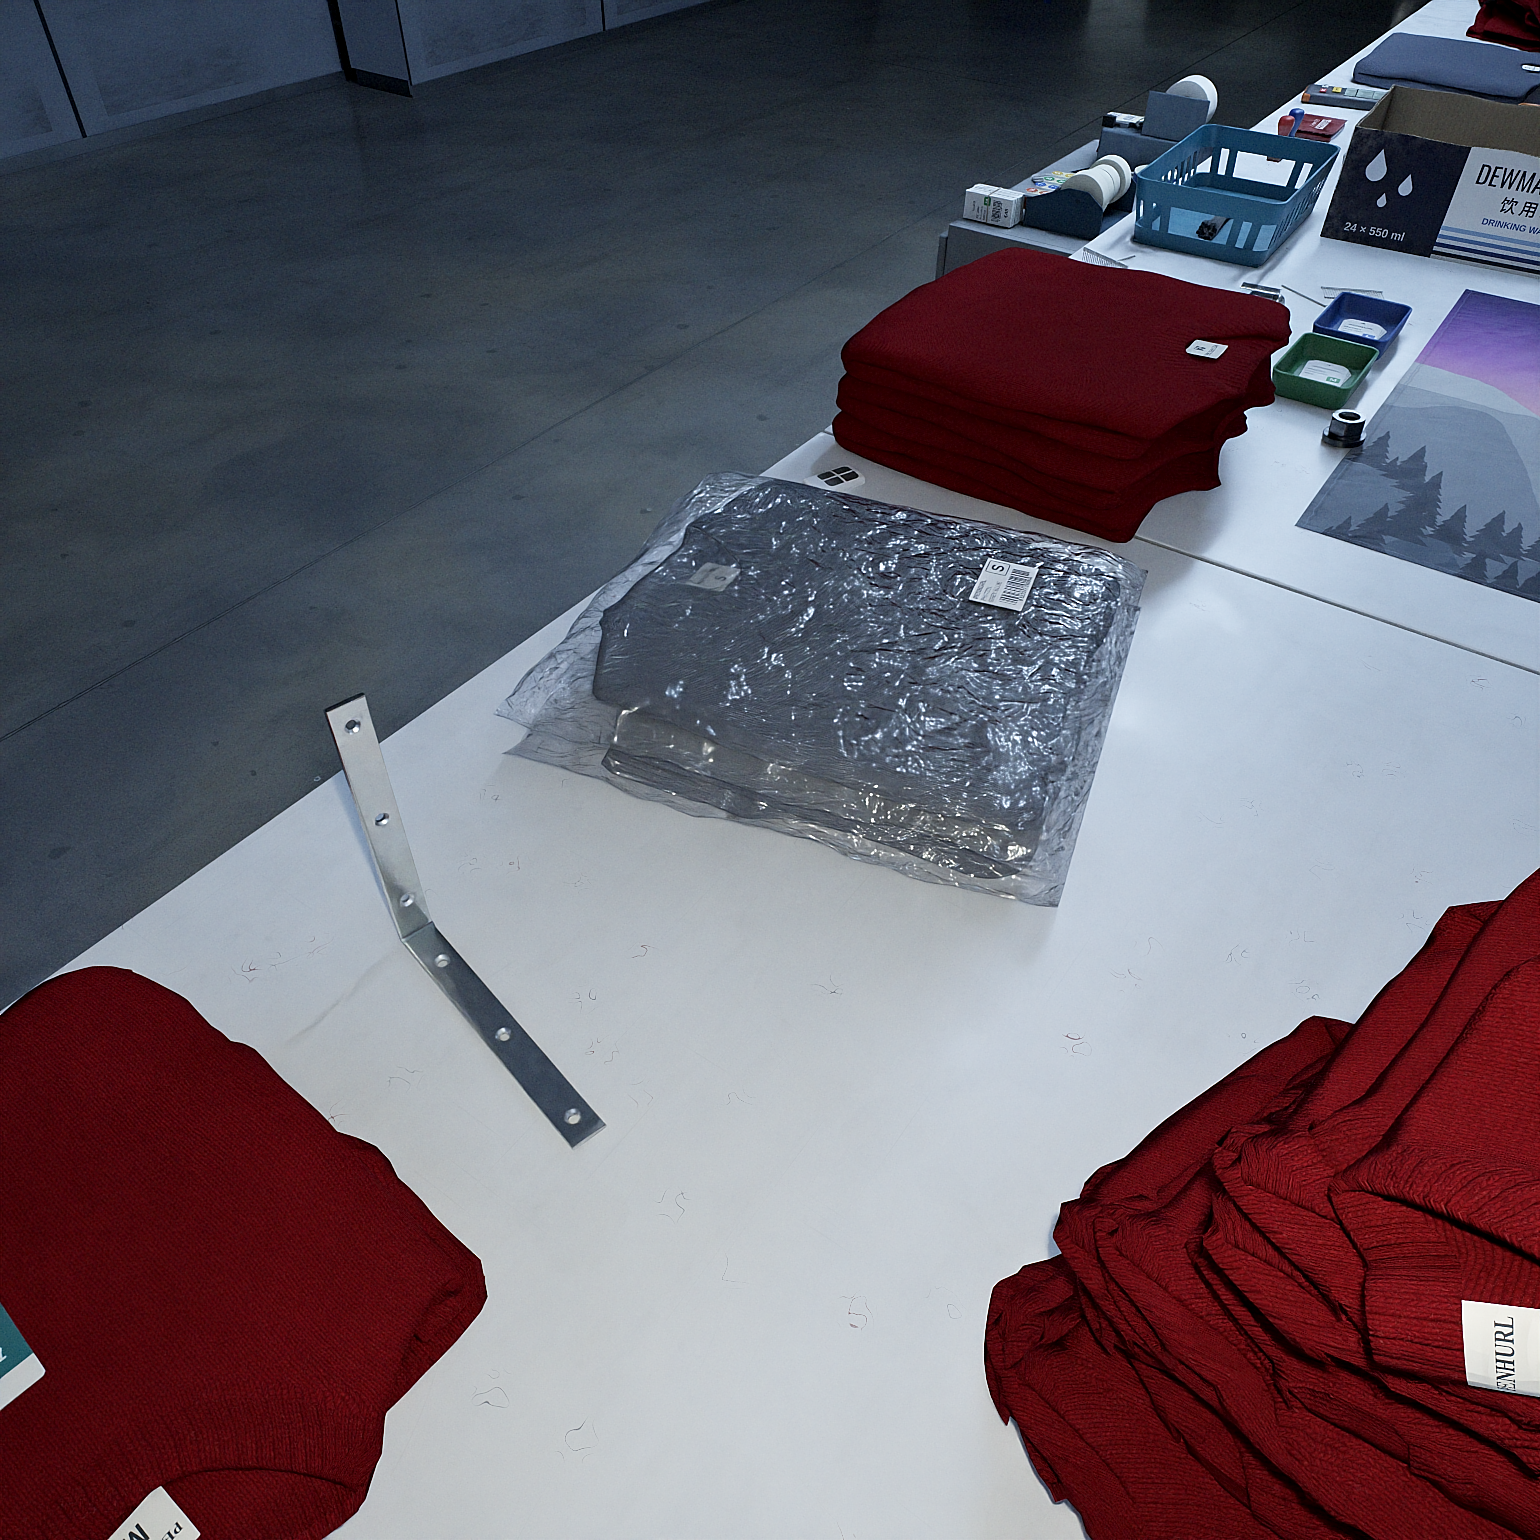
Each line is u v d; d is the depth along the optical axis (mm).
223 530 2739
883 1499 523
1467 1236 347
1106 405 1024
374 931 751
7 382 3274
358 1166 597
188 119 5010
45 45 4481
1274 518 1117
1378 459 1198
